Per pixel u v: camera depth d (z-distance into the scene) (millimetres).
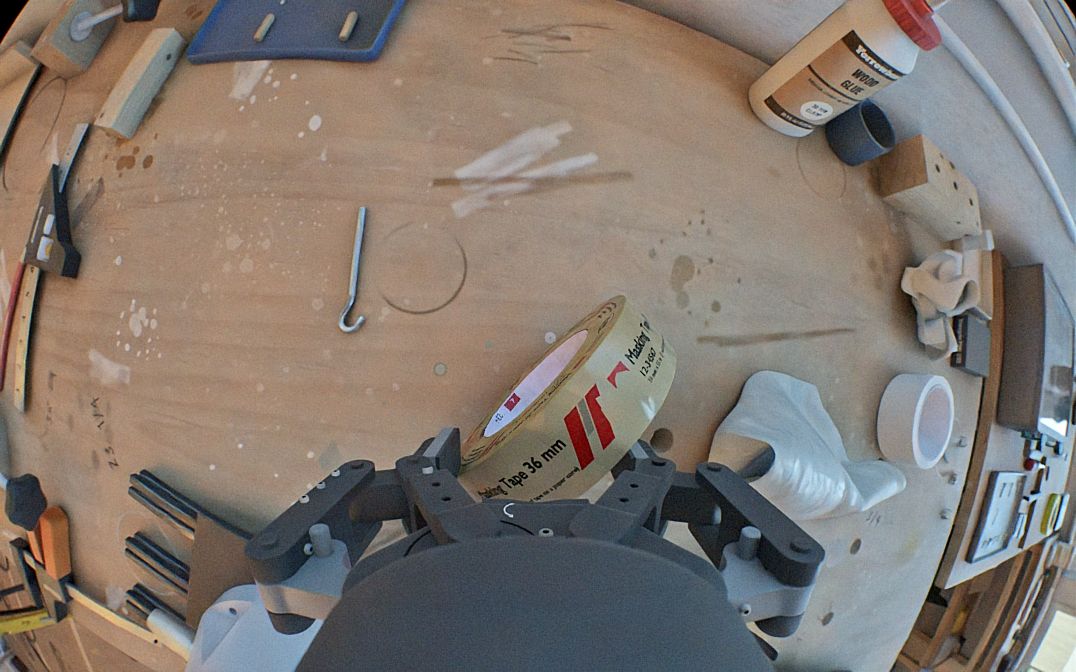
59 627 769
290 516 85
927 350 334
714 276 287
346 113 237
